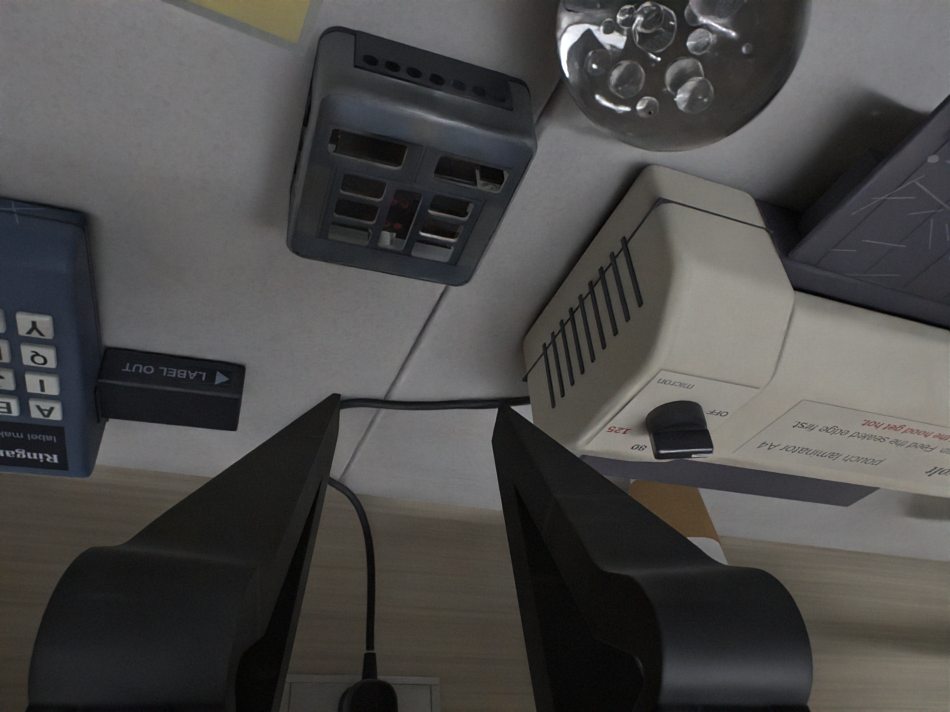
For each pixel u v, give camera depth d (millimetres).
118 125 293
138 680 75
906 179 281
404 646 544
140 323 391
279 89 284
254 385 445
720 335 289
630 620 91
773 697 86
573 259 374
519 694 557
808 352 308
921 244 312
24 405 362
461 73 274
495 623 583
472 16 266
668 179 310
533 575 129
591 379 328
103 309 380
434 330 413
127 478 535
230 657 76
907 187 285
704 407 312
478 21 267
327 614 535
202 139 300
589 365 332
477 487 579
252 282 371
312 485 122
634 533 111
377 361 433
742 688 85
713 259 287
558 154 319
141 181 316
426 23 267
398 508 608
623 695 120
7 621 456
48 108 284
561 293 372
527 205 342
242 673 112
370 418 486
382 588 563
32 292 315
